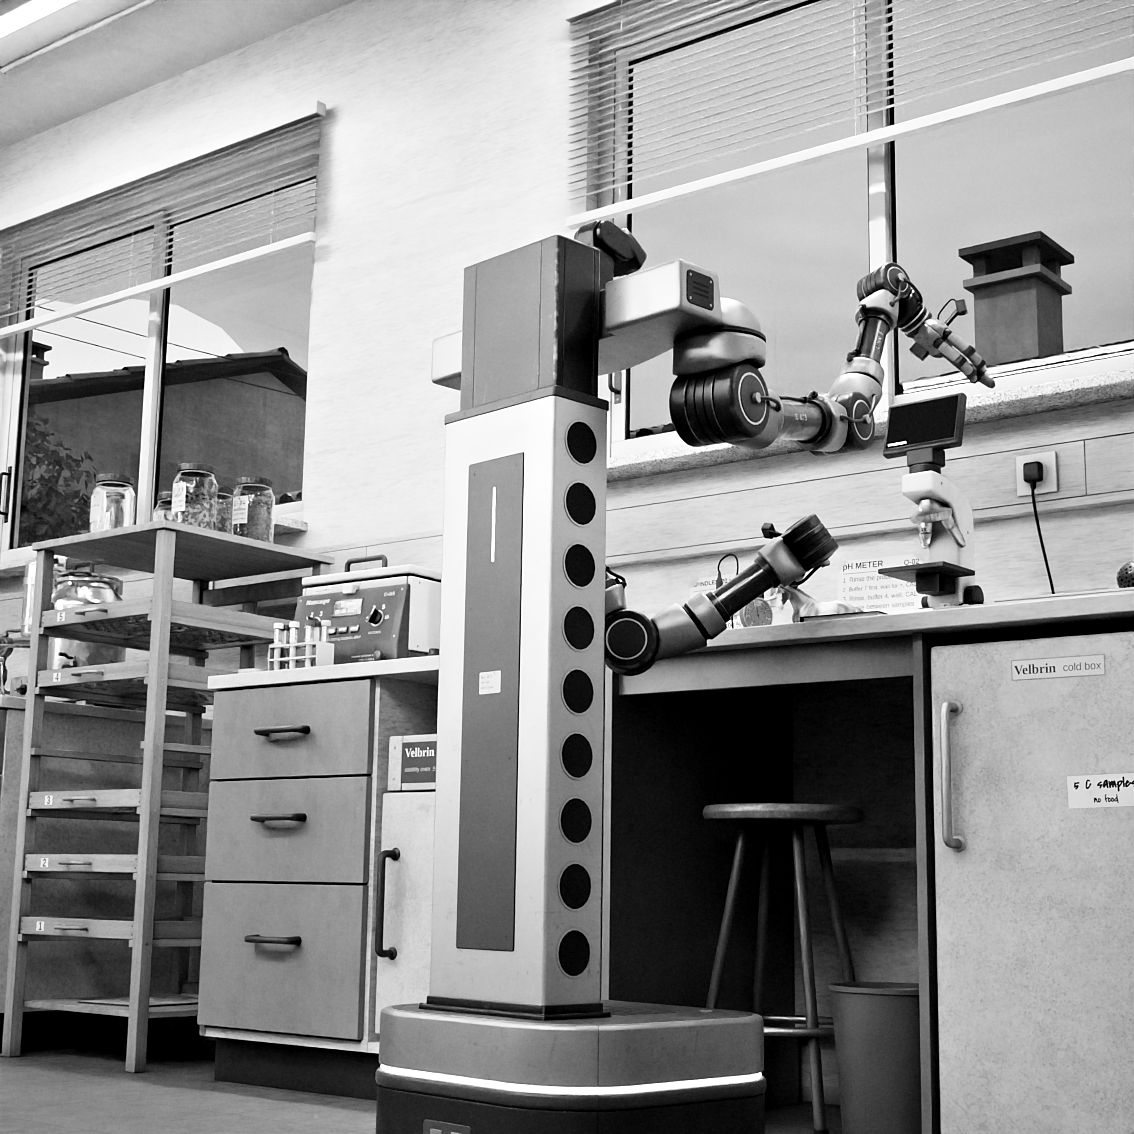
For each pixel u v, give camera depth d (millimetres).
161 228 5661
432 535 4566
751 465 4023
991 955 2740
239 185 5467
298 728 3731
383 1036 2545
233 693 3926
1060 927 2678
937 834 2828
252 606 4781
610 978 3194
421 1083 2450
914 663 2899
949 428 3313
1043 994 2679
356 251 4981
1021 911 2720
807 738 3767
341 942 3602
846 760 3699
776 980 3643
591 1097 2296
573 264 2623
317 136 5216
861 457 3844
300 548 4944
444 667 2637
